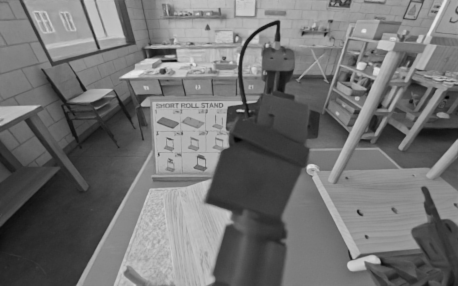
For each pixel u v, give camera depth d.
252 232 0.110
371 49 4.279
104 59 2.558
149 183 0.660
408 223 0.419
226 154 0.132
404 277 0.250
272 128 0.141
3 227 1.208
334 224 0.524
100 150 2.021
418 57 1.552
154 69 2.383
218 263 0.110
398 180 0.541
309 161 0.768
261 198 0.118
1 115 0.986
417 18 3.846
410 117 2.088
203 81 1.814
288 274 0.417
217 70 2.216
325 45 4.092
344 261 0.438
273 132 0.135
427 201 0.178
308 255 0.453
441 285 0.177
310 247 0.470
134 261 0.435
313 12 3.812
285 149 0.130
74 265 1.034
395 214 0.441
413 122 2.063
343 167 0.488
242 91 0.208
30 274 0.975
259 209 0.115
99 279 0.402
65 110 1.919
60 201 1.425
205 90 1.896
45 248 1.107
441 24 0.286
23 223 1.245
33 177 1.285
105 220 1.297
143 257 0.444
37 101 1.605
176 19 3.854
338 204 0.471
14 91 1.404
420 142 2.176
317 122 0.258
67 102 1.731
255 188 0.121
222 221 0.499
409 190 0.506
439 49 0.281
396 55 0.312
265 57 0.240
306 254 0.455
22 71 1.464
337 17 3.867
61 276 0.980
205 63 2.708
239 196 0.119
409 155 1.954
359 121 0.408
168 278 0.406
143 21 3.753
